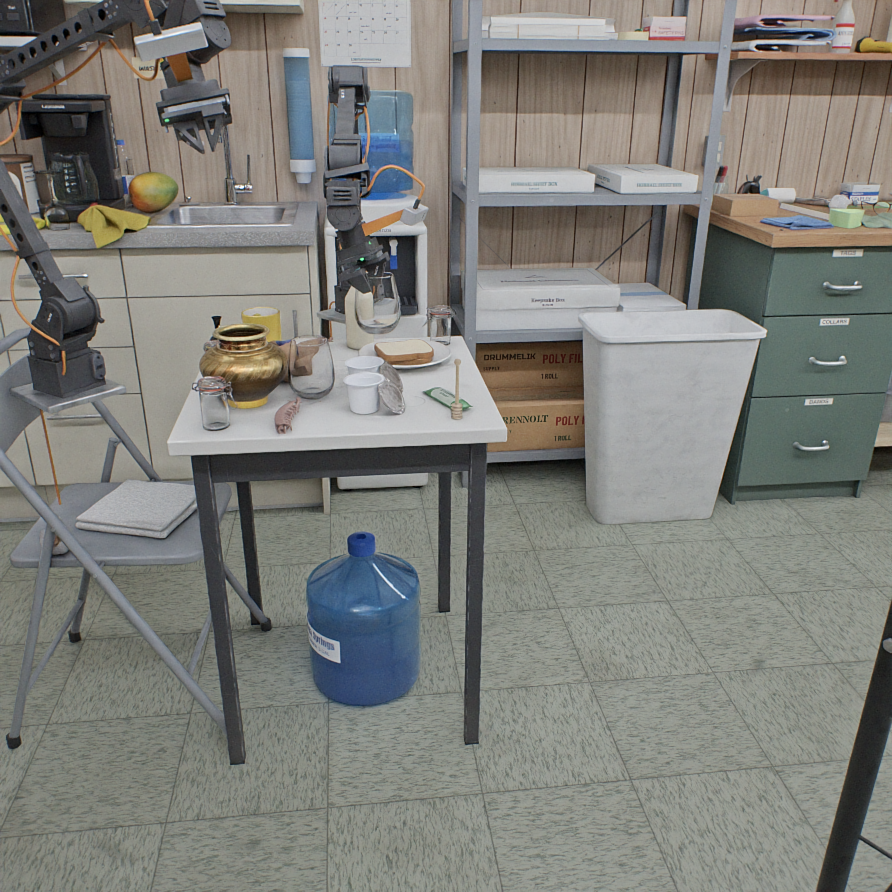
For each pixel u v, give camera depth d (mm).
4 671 2010
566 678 2003
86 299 1542
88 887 1478
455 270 3021
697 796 1676
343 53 2707
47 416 2454
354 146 1523
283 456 1487
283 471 1498
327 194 1468
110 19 1257
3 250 2295
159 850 1549
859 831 930
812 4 2828
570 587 2361
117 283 2367
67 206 2416
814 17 2620
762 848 1564
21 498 2656
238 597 2303
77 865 1519
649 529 2668
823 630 2185
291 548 2544
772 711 1904
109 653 2075
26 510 2675
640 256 3103
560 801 1662
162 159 2769
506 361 2987
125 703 1911
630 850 1558
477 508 1571
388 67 2743
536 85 2822
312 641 1889
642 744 1806
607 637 2151
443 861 1532
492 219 2982
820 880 980
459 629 2177
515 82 2810
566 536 2623
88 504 1838
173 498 1801
